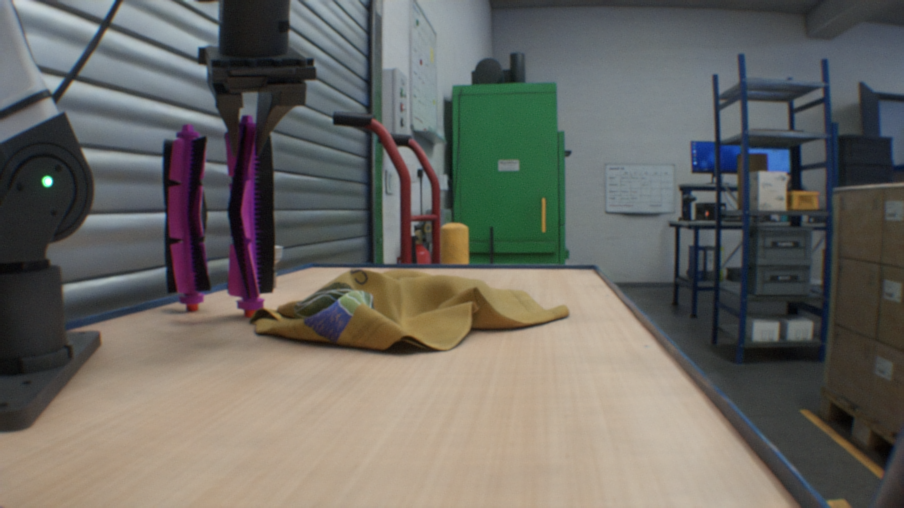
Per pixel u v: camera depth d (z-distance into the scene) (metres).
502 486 0.194
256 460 0.213
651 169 6.782
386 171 2.089
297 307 0.482
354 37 1.542
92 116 0.590
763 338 3.215
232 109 0.416
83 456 0.201
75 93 0.557
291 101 0.412
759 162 3.424
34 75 0.274
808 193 3.124
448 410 0.276
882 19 5.917
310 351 0.396
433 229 1.522
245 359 0.370
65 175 0.280
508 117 3.256
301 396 0.296
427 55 2.802
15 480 0.172
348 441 0.236
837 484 1.642
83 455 0.202
